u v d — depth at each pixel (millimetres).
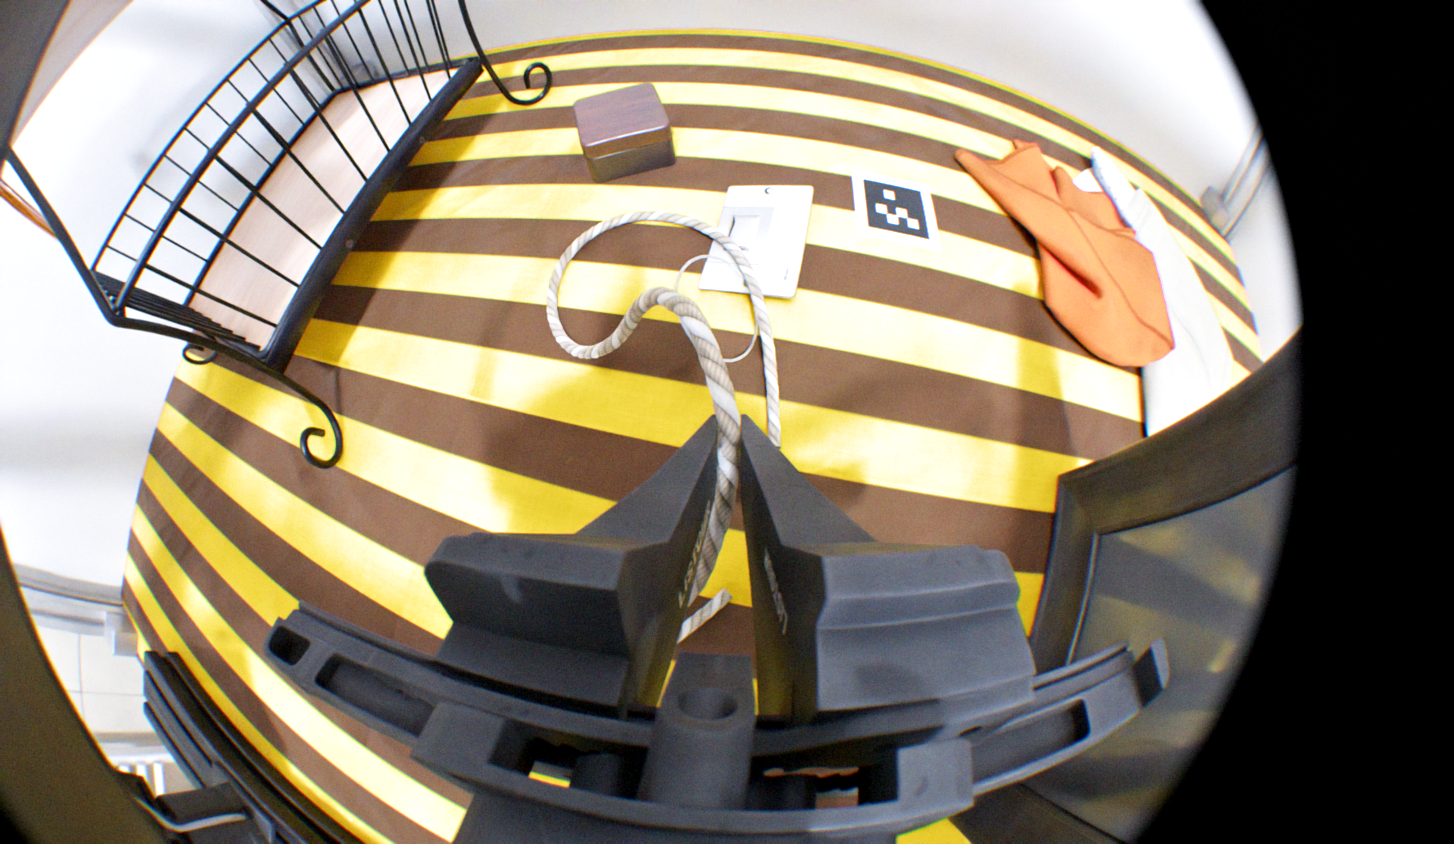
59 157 182
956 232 207
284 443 286
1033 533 138
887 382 193
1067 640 90
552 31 397
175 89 288
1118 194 148
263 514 269
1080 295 146
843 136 255
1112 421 132
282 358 232
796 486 79
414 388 269
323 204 278
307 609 77
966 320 189
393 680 53
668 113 304
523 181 313
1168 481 56
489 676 54
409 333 287
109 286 156
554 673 54
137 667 398
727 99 296
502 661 56
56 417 236
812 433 196
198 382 359
